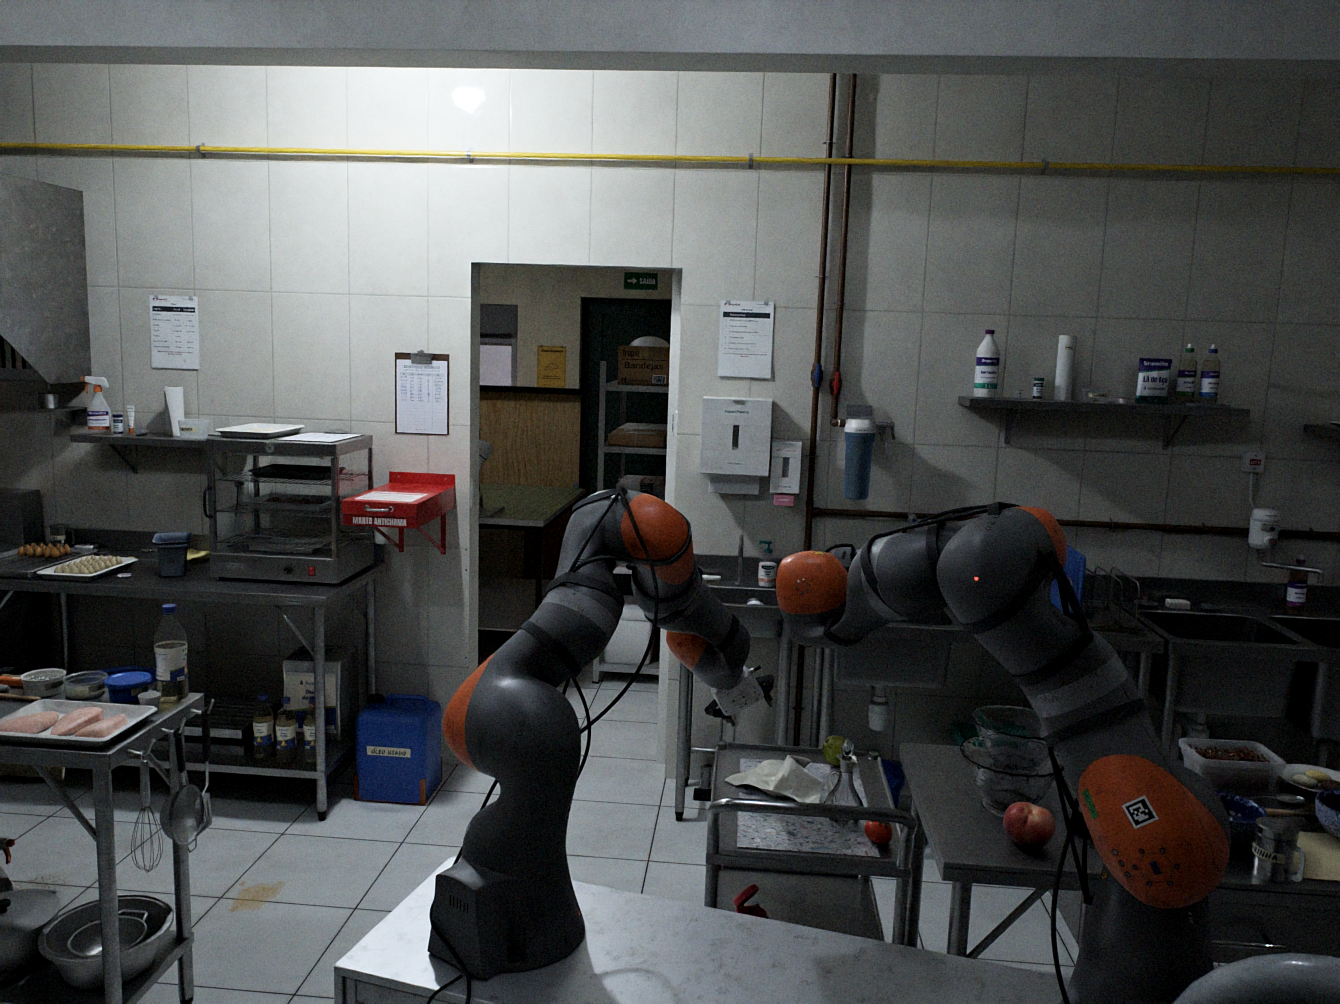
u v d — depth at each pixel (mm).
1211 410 3802
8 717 2462
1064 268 3986
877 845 2115
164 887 3441
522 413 6875
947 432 4115
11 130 4266
